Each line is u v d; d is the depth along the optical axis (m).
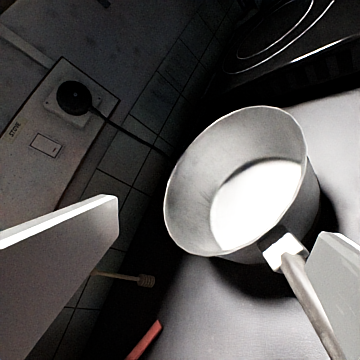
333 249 0.052
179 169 0.226
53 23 0.289
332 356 0.056
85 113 0.278
